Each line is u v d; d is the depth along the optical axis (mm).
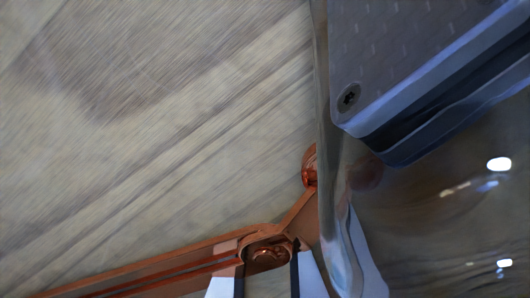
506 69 79
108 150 176
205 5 148
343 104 87
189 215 190
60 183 183
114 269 193
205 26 152
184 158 177
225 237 178
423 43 81
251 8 149
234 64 158
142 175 181
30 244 200
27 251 202
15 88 163
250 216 190
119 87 163
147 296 193
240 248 175
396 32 86
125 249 200
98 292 198
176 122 169
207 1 148
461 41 77
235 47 155
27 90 164
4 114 168
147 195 186
